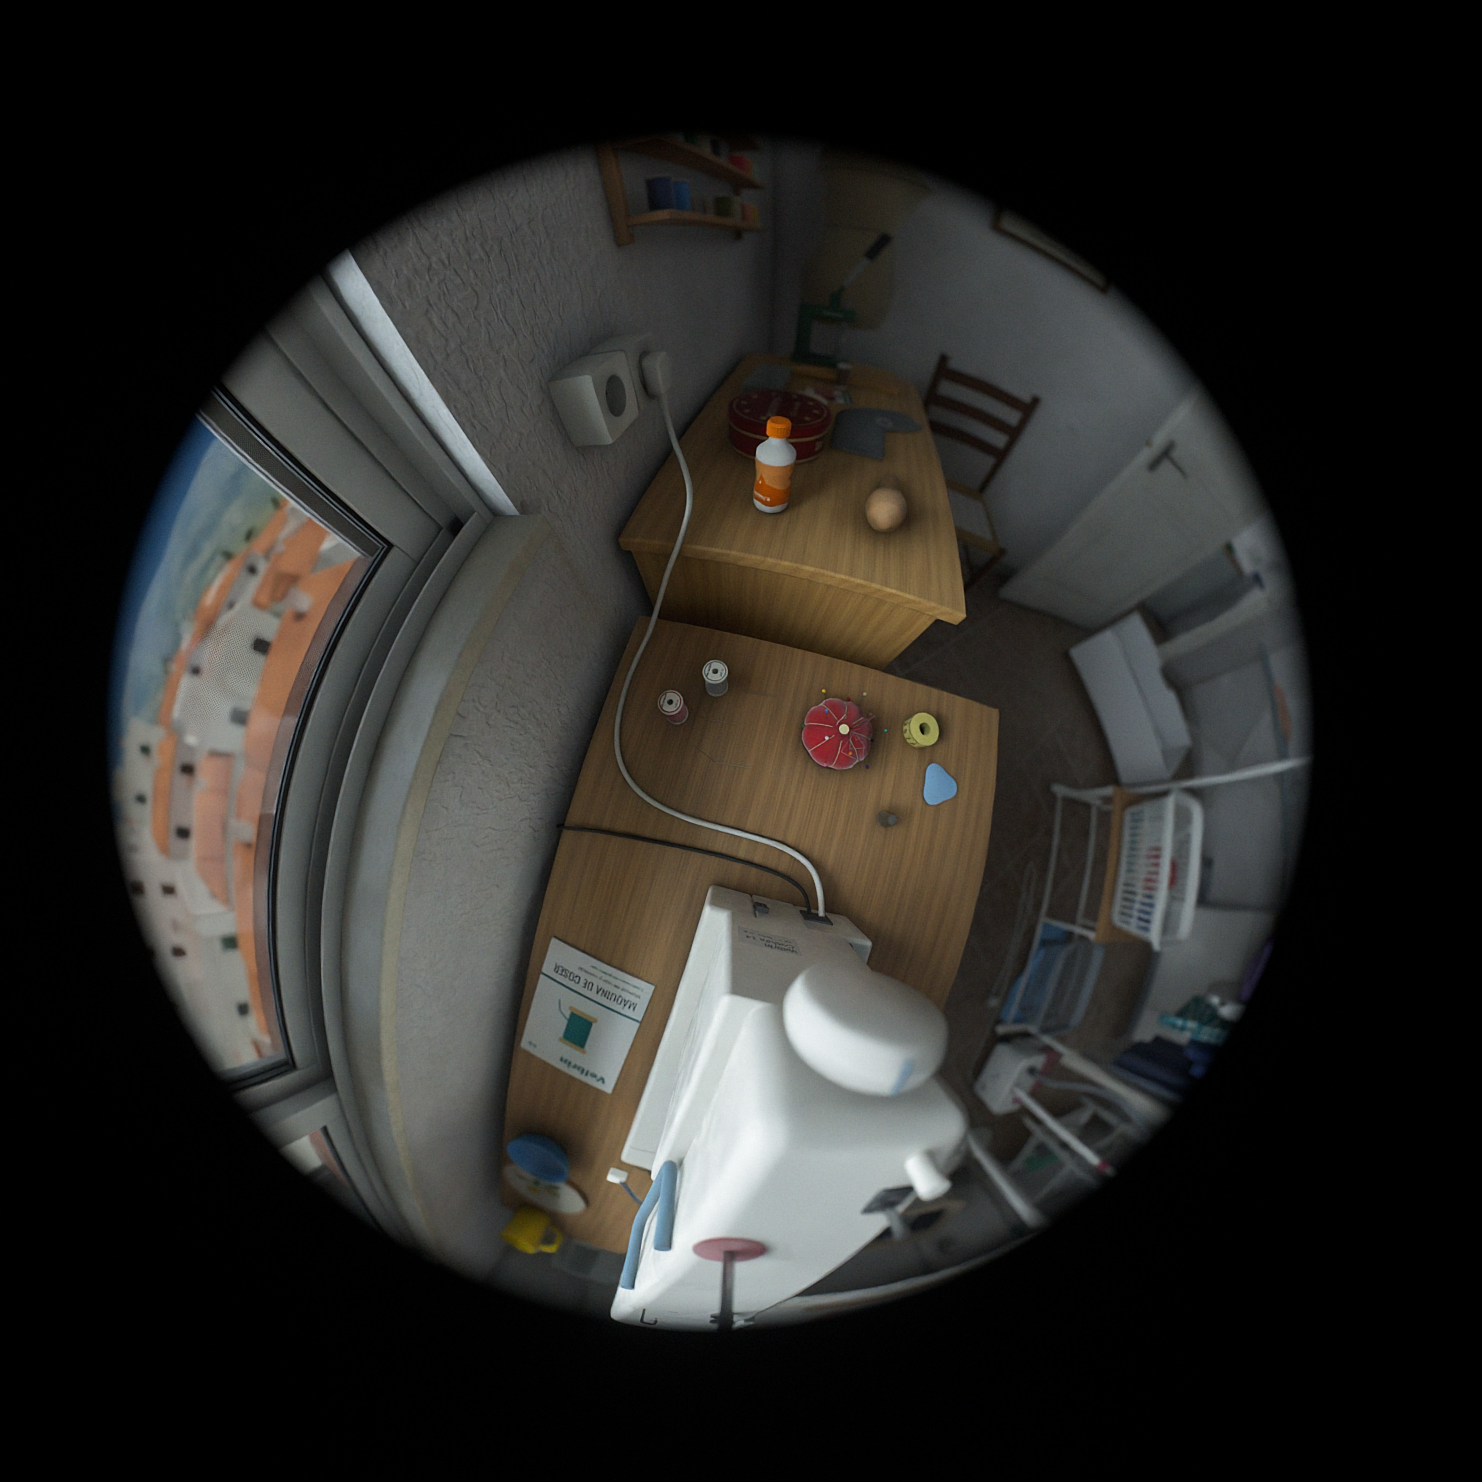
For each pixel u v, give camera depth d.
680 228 0.130
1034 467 0.684
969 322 0.360
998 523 0.994
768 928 0.235
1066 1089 0.523
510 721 0.275
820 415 0.306
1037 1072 0.492
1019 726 1.055
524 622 0.258
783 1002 0.130
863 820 0.345
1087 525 0.644
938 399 0.622
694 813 0.362
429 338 0.069
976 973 0.835
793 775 0.364
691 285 0.225
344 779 0.143
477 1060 0.250
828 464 0.352
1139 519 0.477
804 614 0.407
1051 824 0.940
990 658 1.137
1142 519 0.467
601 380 0.170
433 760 0.169
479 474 0.165
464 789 0.232
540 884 0.387
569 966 0.321
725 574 0.373
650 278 0.167
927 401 0.640
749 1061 0.094
